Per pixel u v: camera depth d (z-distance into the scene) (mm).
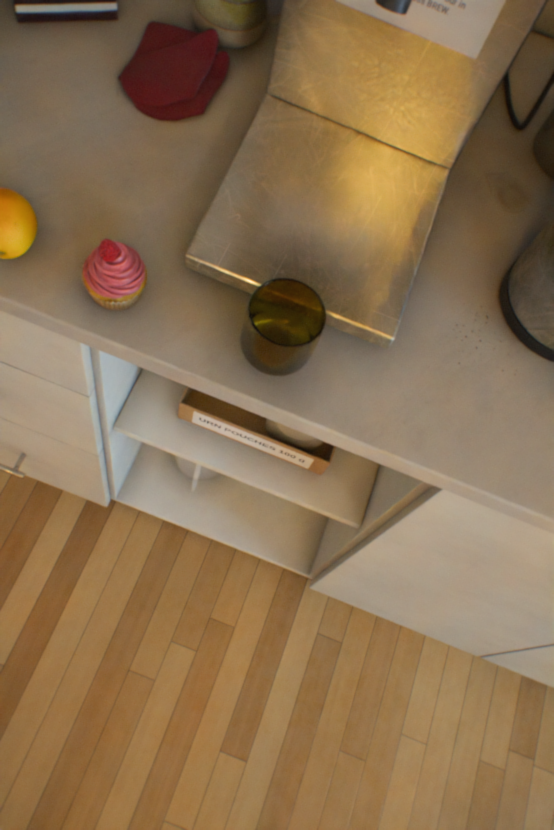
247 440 1137
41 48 879
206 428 1154
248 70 923
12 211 715
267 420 1147
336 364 781
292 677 1510
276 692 1494
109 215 805
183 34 897
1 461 1434
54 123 840
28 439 1234
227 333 773
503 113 970
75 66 878
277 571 1590
